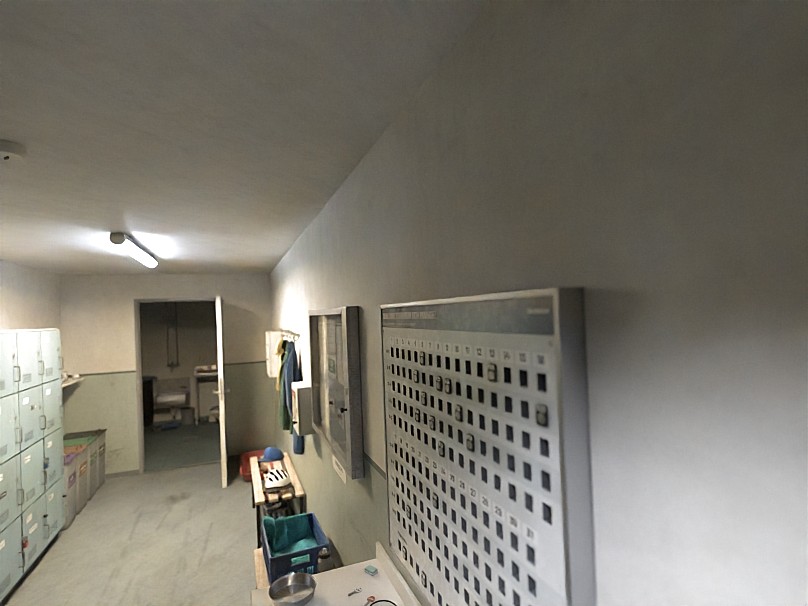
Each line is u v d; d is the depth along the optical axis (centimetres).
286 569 212.1
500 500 76.8
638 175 54.0
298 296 333.3
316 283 260.9
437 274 107.4
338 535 225.5
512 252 78.6
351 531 198.9
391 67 104.0
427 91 109.4
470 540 87.3
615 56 56.5
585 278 62.6
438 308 97.5
